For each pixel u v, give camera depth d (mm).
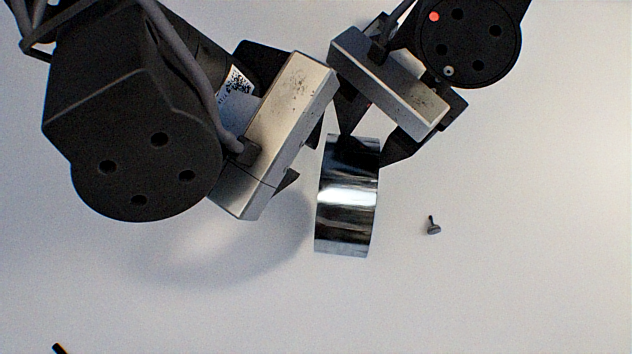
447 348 509
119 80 128
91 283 515
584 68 576
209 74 227
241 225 531
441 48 240
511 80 569
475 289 522
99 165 150
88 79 133
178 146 156
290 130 212
